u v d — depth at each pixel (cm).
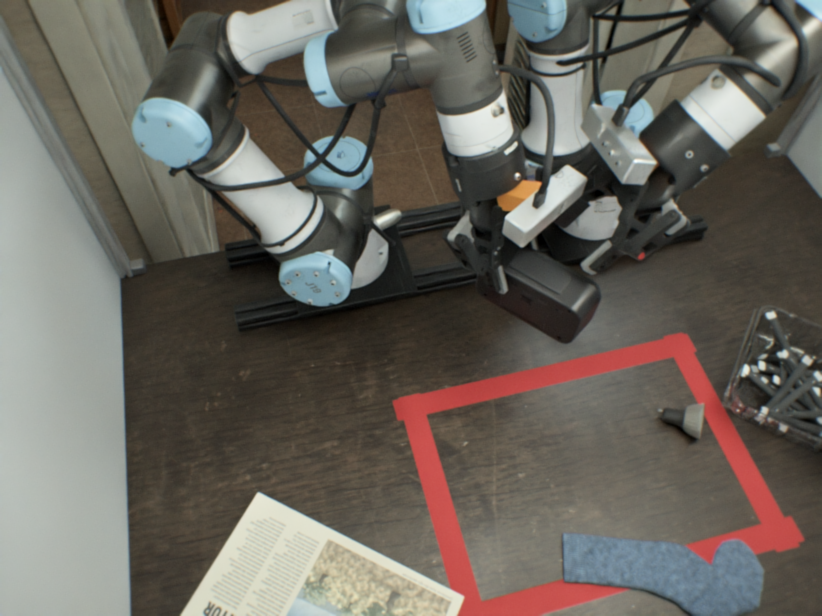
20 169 74.5
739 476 90.9
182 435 92.7
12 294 65.6
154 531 85.5
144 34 157.0
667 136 62.2
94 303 91.1
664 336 103.0
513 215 61.0
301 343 101.2
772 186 121.1
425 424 94.3
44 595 59.3
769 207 118.3
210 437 92.6
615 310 105.6
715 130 60.9
